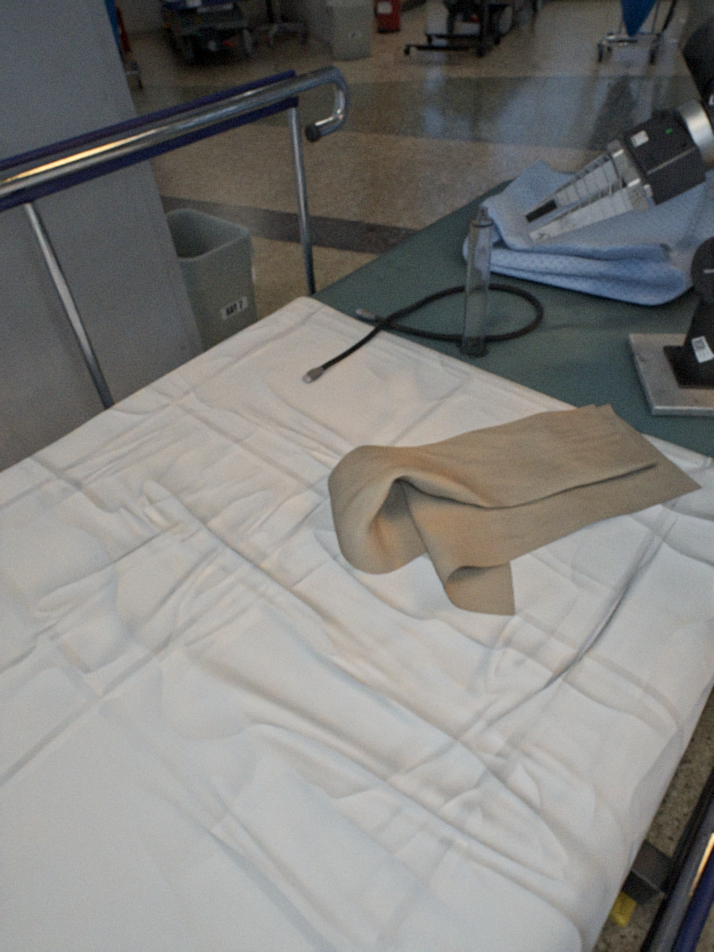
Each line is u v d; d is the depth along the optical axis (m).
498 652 0.455
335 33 5.262
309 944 0.337
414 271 0.903
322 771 0.403
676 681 0.434
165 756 0.416
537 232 0.615
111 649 0.478
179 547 0.548
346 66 5.222
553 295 0.827
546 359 0.722
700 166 0.538
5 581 0.533
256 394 0.705
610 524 0.535
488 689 0.435
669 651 0.447
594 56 4.912
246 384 0.720
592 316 0.782
